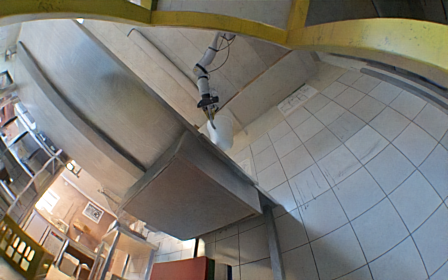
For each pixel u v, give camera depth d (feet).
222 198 1.809
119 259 6.179
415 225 0.727
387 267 0.748
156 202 1.921
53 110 1.570
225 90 6.398
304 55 4.153
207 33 5.081
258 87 4.873
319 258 1.514
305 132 3.308
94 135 1.755
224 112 5.407
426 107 1.081
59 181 9.745
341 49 0.413
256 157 4.101
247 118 5.514
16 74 1.039
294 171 2.885
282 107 4.720
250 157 4.299
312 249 1.678
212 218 2.084
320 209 2.002
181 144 1.507
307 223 2.015
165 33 5.017
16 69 0.987
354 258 1.163
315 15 4.296
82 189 11.166
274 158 3.564
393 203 1.144
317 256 1.555
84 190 11.213
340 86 3.209
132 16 0.577
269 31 0.815
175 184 1.692
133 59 5.531
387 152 1.556
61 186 9.721
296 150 3.192
